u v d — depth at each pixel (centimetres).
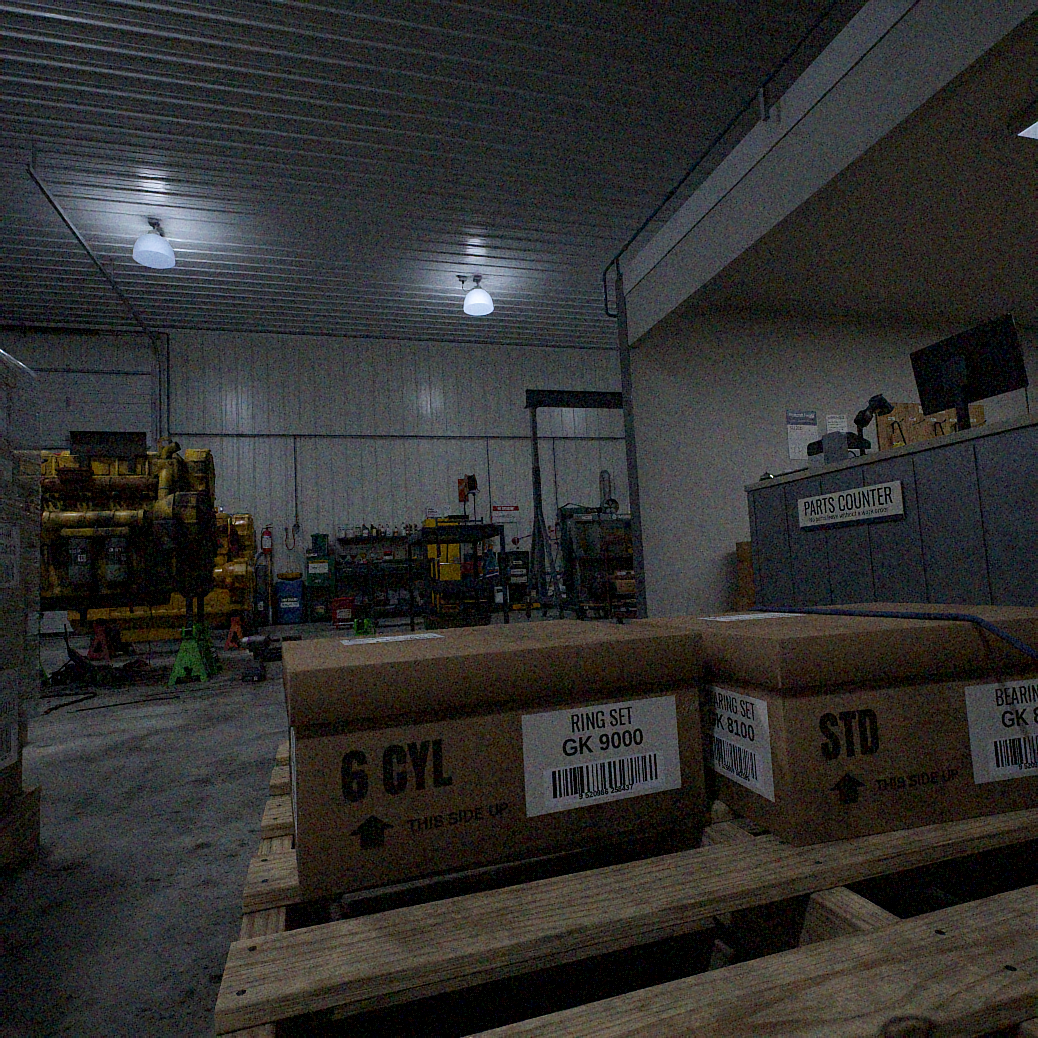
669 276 443.1
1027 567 221.0
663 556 502.2
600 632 81.1
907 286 519.1
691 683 74.6
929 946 46.4
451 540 482.4
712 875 58.8
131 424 1046.9
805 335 559.0
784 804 65.1
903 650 67.7
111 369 1046.6
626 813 70.1
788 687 64.4
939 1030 38.9
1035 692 71.6
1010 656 70.6
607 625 91.5
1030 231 440.5
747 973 44.4
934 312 577.5
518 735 66.6
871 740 66.5
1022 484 221.8
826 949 46.7
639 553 495.8
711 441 523.6
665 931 72.1
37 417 1011.8
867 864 60.2
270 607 1023.7
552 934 50.9
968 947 46.0
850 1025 38.9
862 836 65.4
